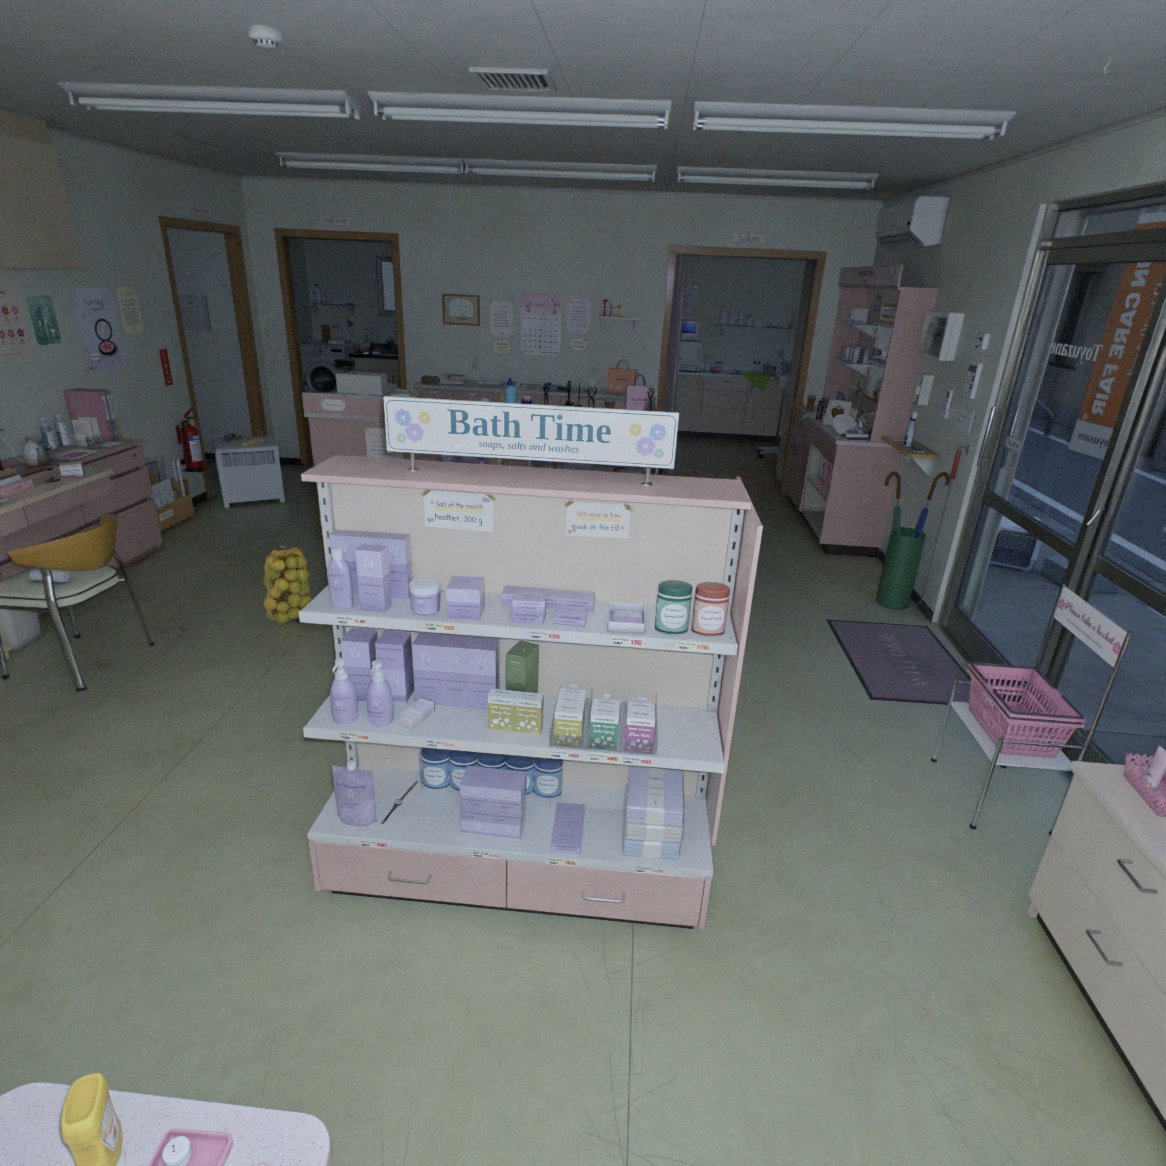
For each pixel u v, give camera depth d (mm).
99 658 3588
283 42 2366
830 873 2479
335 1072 1801
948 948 2216
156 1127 1001
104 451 4330
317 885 2233
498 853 2125
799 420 6367
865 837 2648
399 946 2142
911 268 5153
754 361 9058
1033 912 2332
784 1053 1893
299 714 3217
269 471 5896
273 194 6222
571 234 6152
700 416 9066
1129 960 1858
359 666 2169
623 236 6124
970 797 2883
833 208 5914
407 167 4753
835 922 2289
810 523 5792
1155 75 2296
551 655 2234
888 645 4067
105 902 2243
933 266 4755
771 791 2866
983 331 3985
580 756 2031
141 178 4998
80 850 2433
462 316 6486
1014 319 3698
